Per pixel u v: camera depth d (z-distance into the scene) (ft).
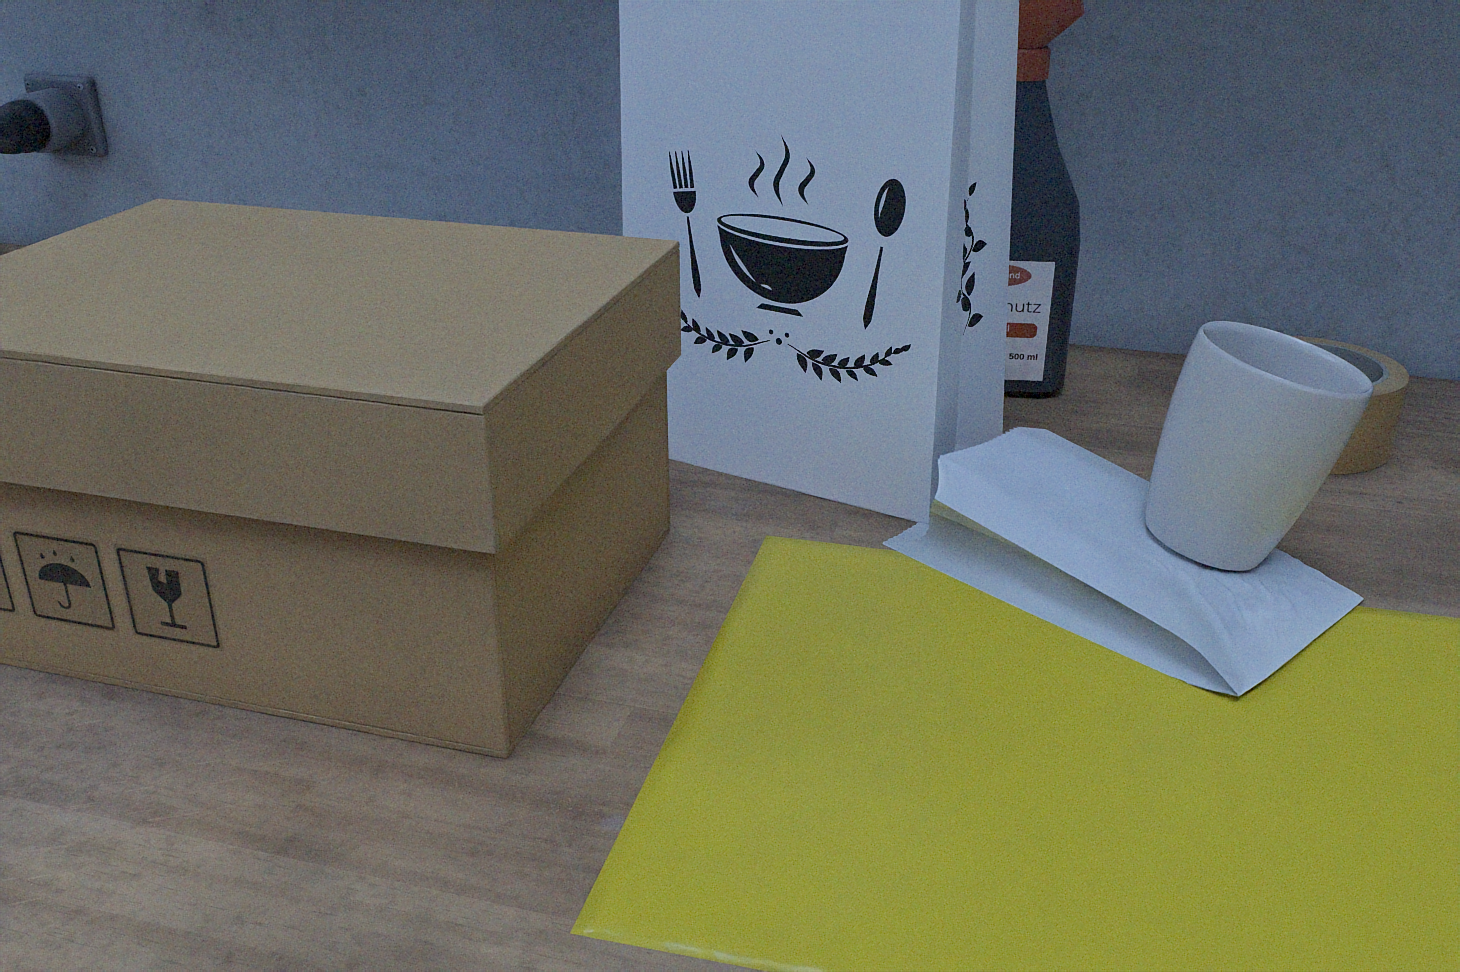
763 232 2.369
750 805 1.721
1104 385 3.023
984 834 1.672
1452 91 2.828
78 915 1.547
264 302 1.892
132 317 1.833
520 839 1.664
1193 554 2.117
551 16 3.303
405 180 3.603
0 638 1.988
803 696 1.938
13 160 3.934
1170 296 3.168
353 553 1.729
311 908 1.558
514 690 1.800
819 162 2.263
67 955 1.492
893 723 1.879
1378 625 2.111
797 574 2.255
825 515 2.450
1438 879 1.601
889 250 2.254
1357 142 2.919
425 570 1.708
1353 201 2.971
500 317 1.834
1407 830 1.679
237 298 1.908
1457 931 1.525
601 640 2.072
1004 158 2.300
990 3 2.132
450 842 1.659
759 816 1.702
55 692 1.947
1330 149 2.940
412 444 1.607
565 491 1.888
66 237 2.192
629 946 1.505
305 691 1.858
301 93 3.581
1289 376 2.178
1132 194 3.096
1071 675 1.986
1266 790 1.749
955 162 2.159
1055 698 1.934
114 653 1.933
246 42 3.564
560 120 3.409
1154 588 2.045
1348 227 2.996
